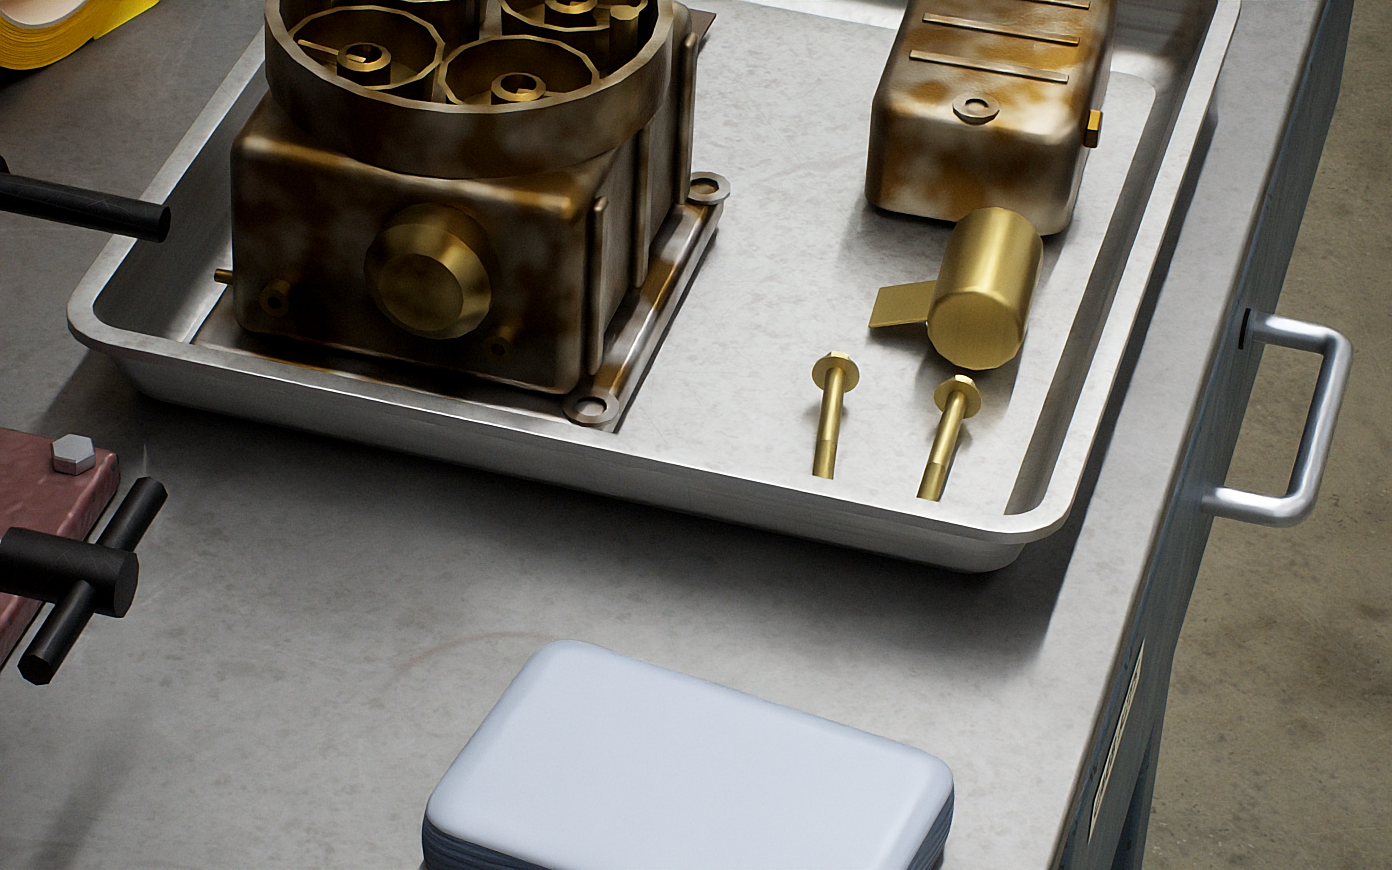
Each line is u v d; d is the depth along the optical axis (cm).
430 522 109.9
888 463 112.8
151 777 101.3
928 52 122.3
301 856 99.3
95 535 108.8
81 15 127.4
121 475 110.9
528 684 101.3
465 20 112.1
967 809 101.8
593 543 109.5
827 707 104.7
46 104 125.4
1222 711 248.9
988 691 105.5
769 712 100.9
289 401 111.2
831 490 106.9
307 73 109.1
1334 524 264.2
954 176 120.8
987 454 113.3
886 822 97.9
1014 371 116.5
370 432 111.3
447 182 108.8
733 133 125.7
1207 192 124.6
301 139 109.9
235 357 110.3
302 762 102.0
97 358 115.1
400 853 99.6
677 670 105.5
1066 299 119.5
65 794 100.7
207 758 102.0
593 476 109.9
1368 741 247.3
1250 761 245.3
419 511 110.3
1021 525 106.1
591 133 109.4
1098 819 116.2
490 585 107.9
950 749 103.6
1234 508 131.0
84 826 99.8
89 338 110.8
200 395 112.2
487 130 108.0
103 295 112.7
